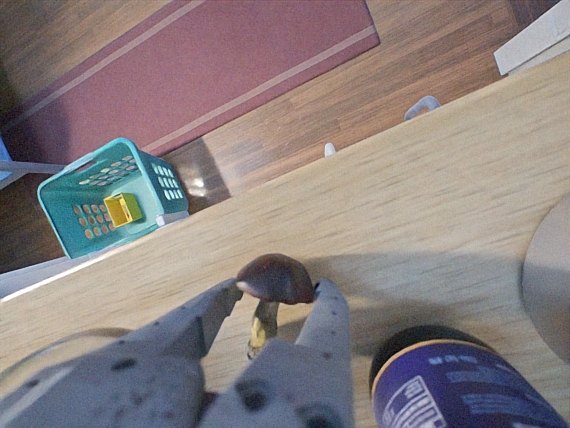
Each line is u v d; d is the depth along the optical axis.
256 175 1.030
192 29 0.989
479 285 0.101
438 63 0.859
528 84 0.089
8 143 1.224
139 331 0.065
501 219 0.097
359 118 0.929
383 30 0.875
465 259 0.101
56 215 0.941
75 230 0.982
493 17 0.813
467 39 0.834
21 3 1.112
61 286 0.141
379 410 0.087
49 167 1.072
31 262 1.315
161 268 0.127
